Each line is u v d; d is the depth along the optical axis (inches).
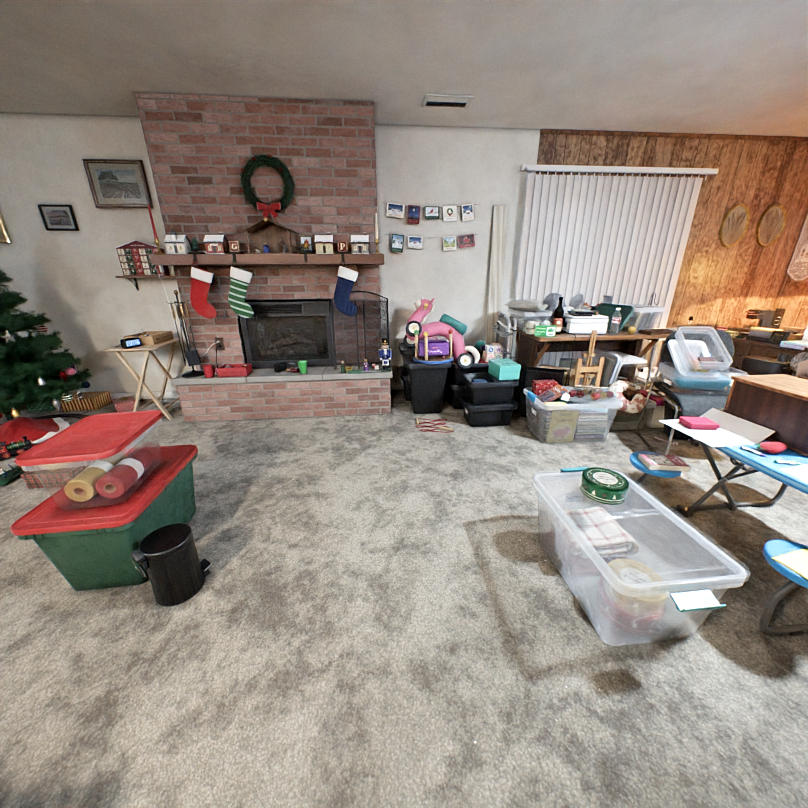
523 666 43.57
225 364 118.76
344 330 122.69
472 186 125.52
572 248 132.59
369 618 49.84
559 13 67.36
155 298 128.14
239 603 52.26
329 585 55.21
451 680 42.12
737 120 115.08
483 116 110.81
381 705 39.73
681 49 78.45
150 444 102.26
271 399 118.22
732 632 47.50
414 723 38.10
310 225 110.30
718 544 62.95
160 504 58.71
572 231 130.50
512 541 64.05
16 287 122.63
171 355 126.39
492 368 112.07
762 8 66.48
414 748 36.08
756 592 53.43
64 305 126.04
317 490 79.66
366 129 103.00
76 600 52.98
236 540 64.75
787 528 66.74
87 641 46.98
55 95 96.16
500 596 53.11
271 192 106.19
